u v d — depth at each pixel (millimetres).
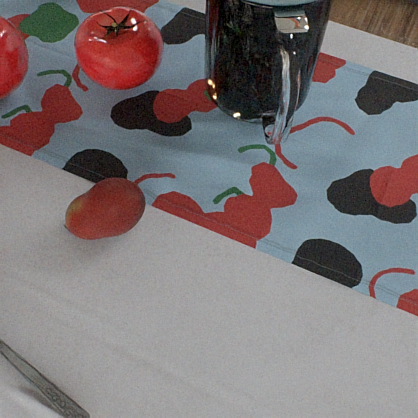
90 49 429
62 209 418
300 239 410
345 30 534
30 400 343
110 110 471
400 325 377
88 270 392
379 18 1674
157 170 439
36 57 502
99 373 354
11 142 450
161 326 372
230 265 397
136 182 432
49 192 426
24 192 426
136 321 373
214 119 469
